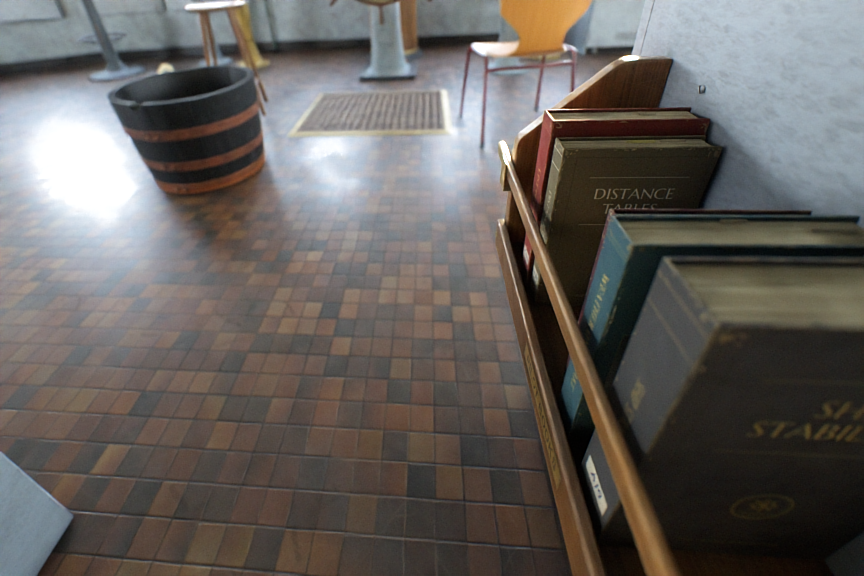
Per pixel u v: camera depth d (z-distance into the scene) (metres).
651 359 0.186
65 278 1.256
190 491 0.727
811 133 0.249
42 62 4.083
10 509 0.590
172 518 0.692
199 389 0.902
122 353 0.998
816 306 0.152
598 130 0.346
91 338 1.044
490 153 1.889
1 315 1.131
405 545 0.645
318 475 0.739
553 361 0.367
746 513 0.216
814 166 0.247
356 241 1.348
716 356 0.151
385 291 1.140
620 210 0.256
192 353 0.988
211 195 1.669
